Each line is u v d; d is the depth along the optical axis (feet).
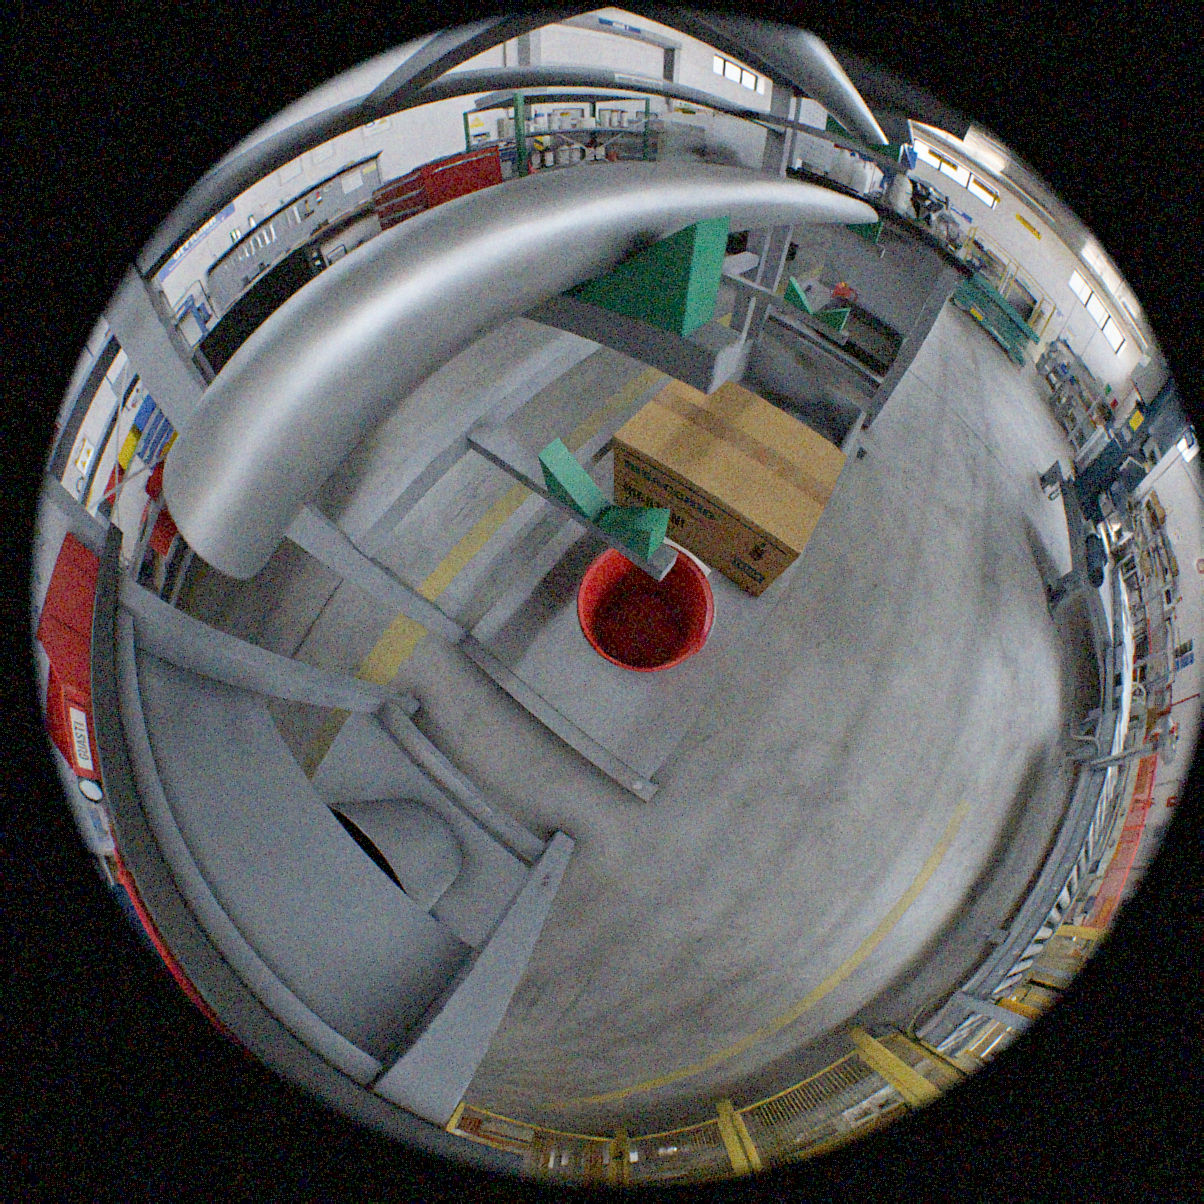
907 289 2.811
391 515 1.469
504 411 1.667
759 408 2.440
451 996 0.431
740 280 2.093
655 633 2.793
